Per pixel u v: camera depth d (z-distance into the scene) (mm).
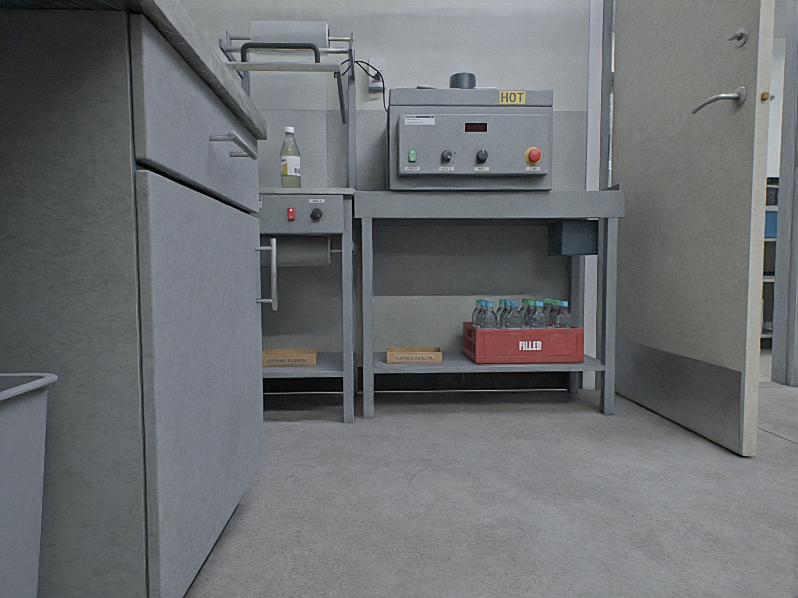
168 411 627
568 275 2196
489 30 2161
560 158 2203
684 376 1690
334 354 2126
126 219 578
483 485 1259
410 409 1947
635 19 1997
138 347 588
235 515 1112
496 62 2170
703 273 1591
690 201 1654
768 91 1372
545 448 1518
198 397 732
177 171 661
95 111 570
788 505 1154
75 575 599
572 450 1500
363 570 906
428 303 2220
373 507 1145
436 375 2240
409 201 1811
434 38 2155
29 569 508
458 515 1106
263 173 2164
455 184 1789
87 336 584
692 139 1643
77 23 564
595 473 1332
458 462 1410
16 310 579
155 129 596
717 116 1524
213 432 798
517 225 2151
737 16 1442
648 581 873
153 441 596
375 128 2168
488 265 2219
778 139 5299
